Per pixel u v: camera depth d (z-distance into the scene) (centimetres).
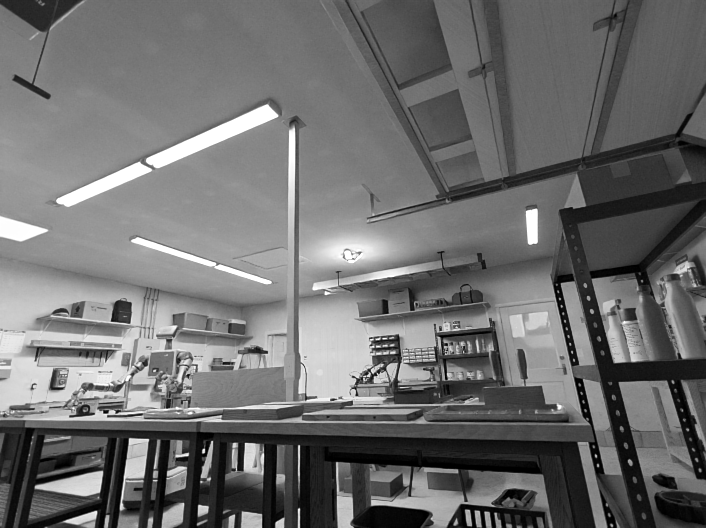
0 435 422.6
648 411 461.5
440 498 306.8
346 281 575.3
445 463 157.0
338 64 199.1
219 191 324.0
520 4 145.4
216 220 380.9
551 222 428.5
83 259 474.8
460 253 523.8
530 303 554.9
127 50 184.8
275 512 160.9
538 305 550.2
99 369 530.9
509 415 89.1
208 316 682.1
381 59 167.6
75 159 269.5
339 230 421.9
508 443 87.8
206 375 236.7
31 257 459.0
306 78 207.3
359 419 107.8
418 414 111.3
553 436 81.6
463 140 230.7
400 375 617.0
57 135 243.4
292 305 201.0
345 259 497.2
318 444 109.8
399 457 166.1
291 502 171.1
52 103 216.2
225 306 776.3
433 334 610.0
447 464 158.4
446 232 443.4
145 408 207.3
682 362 90.1
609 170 117.2
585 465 387.2
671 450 378.6
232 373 227.4
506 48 165.0
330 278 620.8
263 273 573.8
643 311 112.3
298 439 113.2
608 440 471.7
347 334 682.7
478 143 232.7
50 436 429.2
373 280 596.9
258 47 186.7
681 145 236.1
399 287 660.2
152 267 519.5
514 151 243.0
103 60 189.7
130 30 174.5
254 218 380.5
